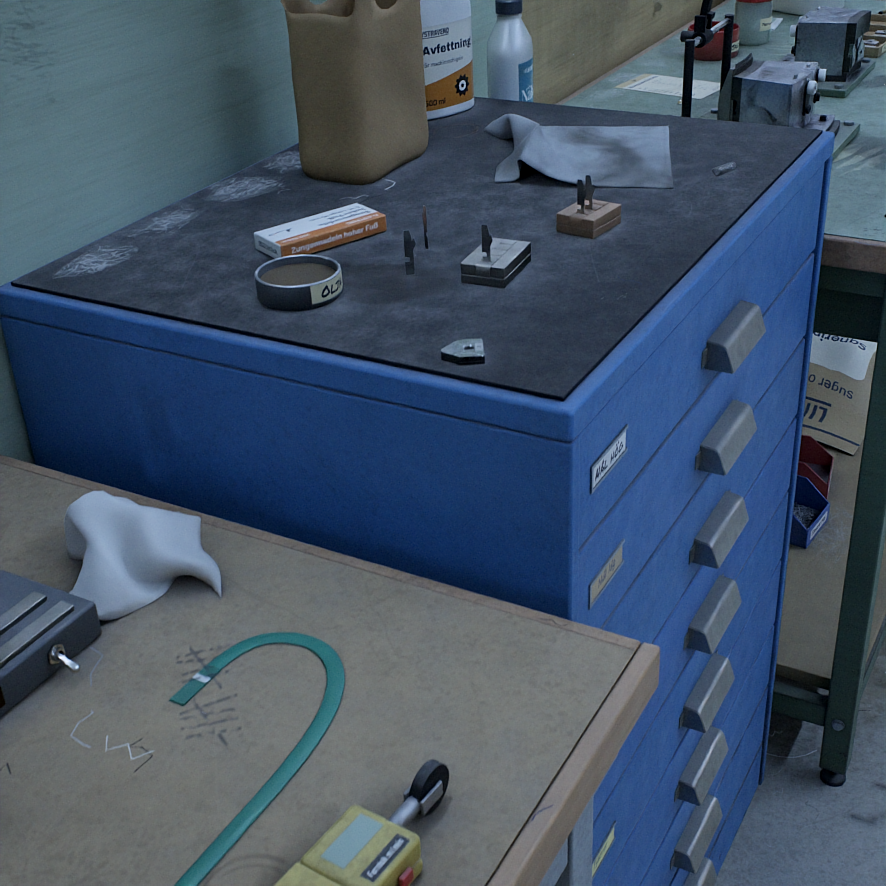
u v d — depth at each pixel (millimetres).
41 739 811
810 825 1863
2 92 1094
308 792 760
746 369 1297
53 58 1136
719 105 1800
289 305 1031
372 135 1289
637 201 1229
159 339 1042
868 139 1826
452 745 789
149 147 1268
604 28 2208
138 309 1055
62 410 1148
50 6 1121
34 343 1123
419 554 1010
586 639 873
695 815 1516
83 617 879
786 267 1356
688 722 1370
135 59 1226
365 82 1258
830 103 1997
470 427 923
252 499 1078
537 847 718
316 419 996
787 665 1915
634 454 1029
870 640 1957
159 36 1248
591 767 778
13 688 833
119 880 708
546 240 1149
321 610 915
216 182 1352
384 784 762
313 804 751
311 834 731
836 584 2085
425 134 1380
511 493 933
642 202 1226
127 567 942
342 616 908
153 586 943
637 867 1333
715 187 1254
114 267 1138
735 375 1262
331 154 1304
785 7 2572
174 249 1171
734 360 1152
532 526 938
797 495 2259
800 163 1319
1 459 1129
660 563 1165
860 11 2083
